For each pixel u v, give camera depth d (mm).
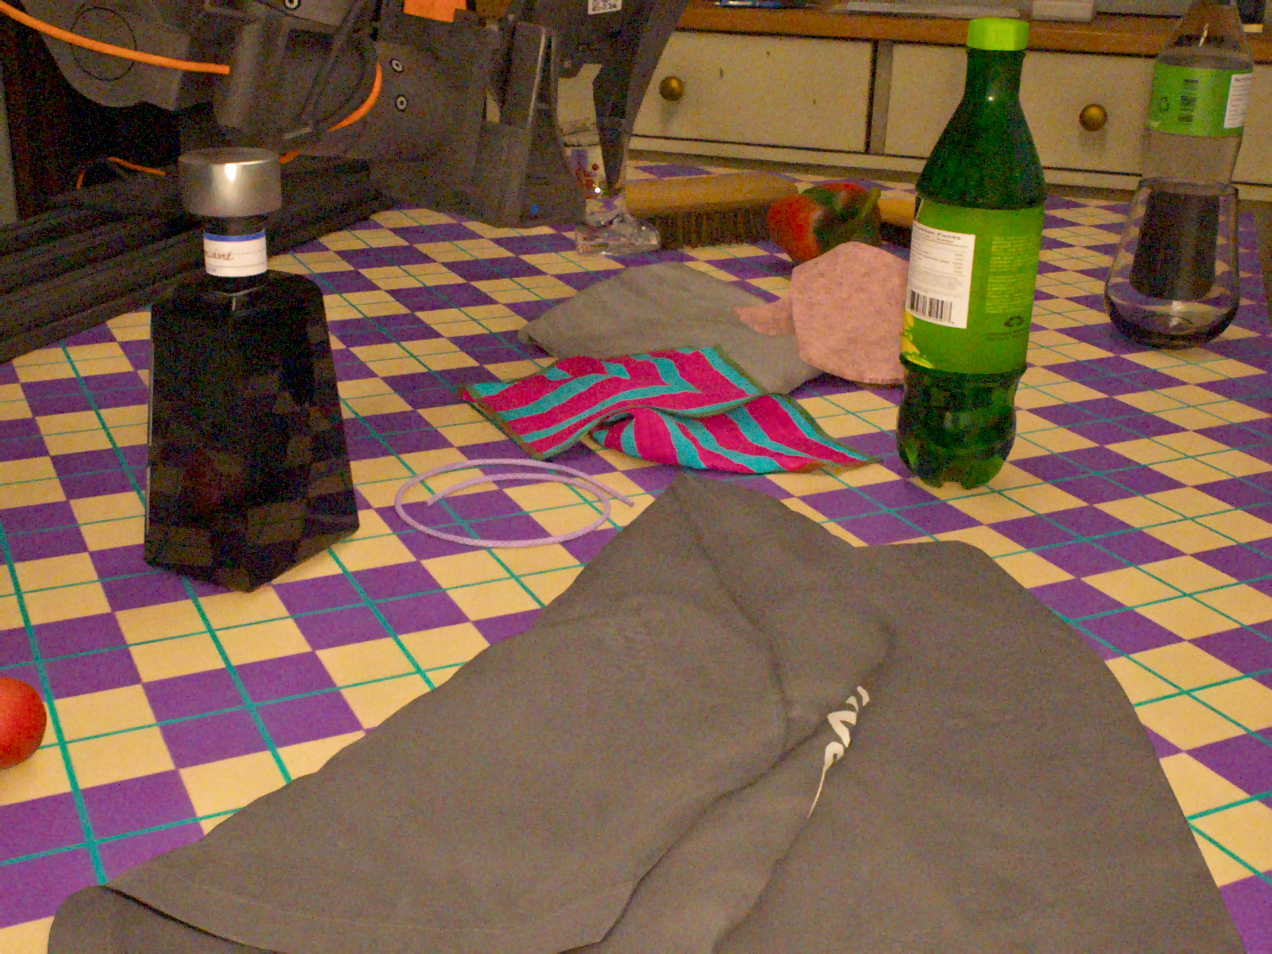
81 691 587
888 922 443
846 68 2017
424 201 807
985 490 802
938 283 756
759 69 2053
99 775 534
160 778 533
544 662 553
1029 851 502
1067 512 777
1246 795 540
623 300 1068
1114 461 847
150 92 706
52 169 2853
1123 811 525
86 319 1029
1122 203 1524
